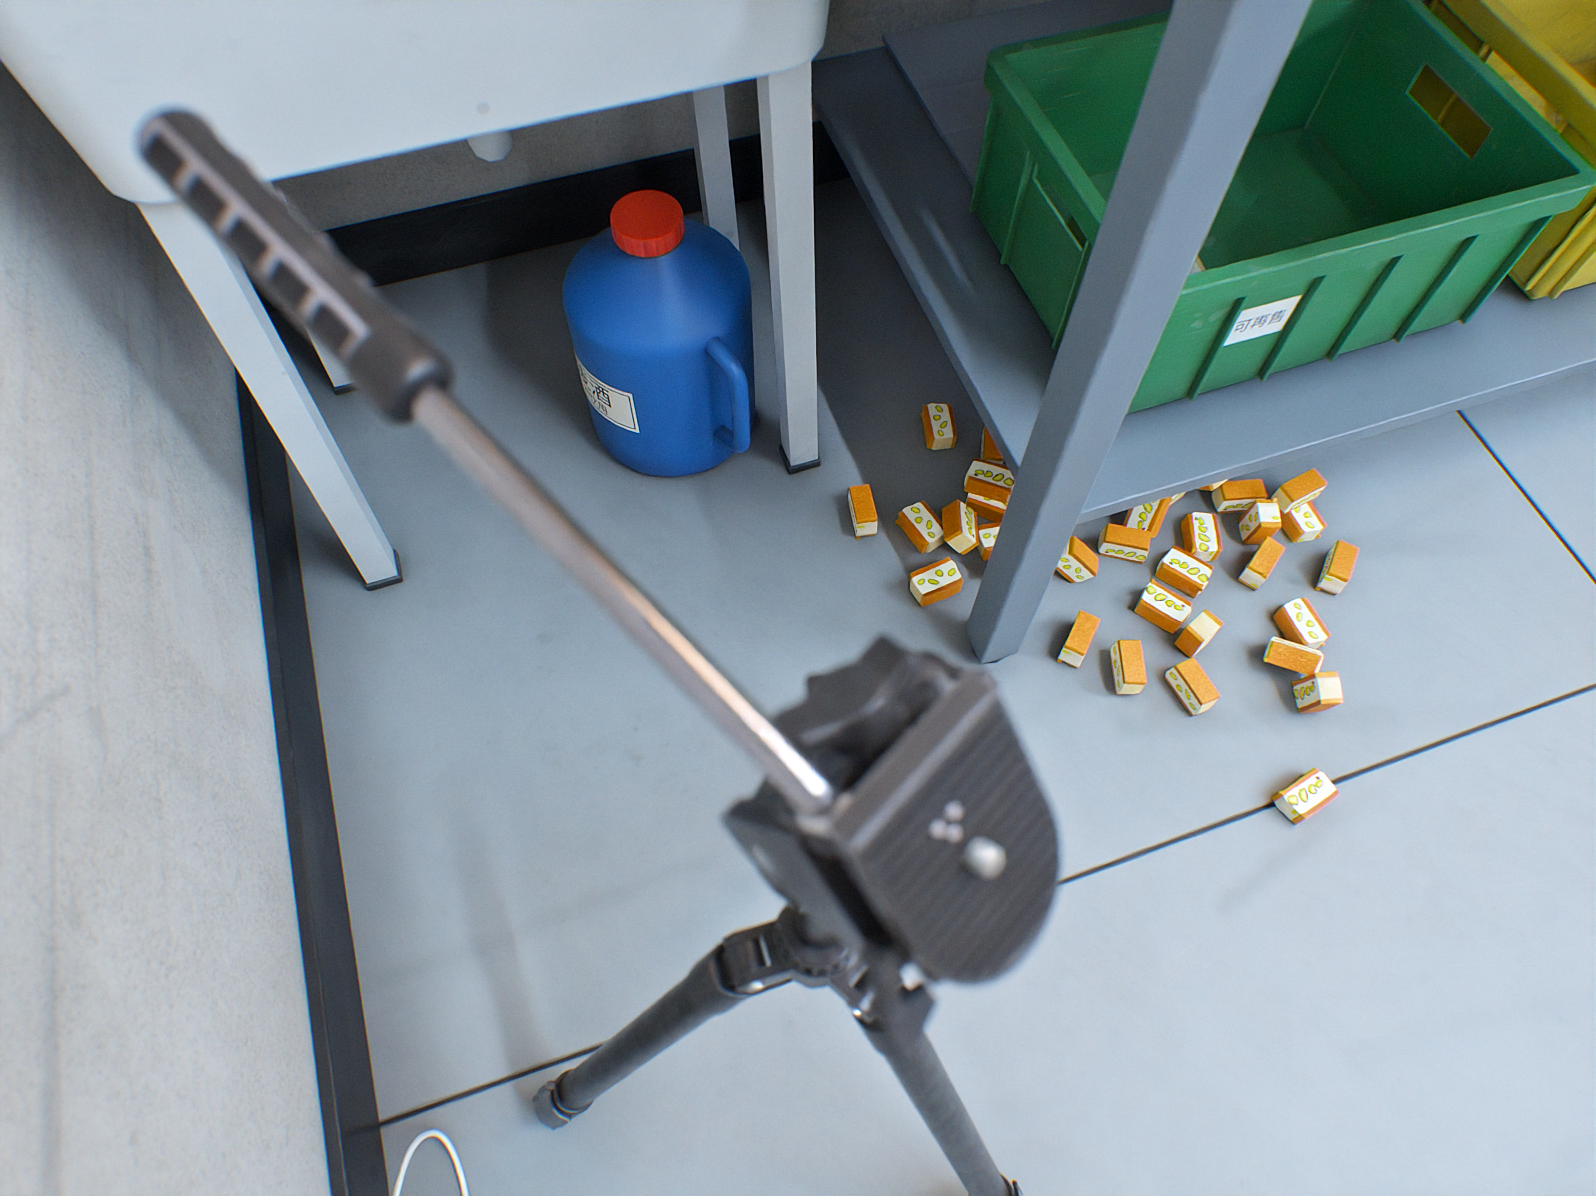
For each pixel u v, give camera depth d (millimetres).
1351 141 1024
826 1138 816
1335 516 1101
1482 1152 816
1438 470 1132
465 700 989
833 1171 805
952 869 258
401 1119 819
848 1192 798
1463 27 961
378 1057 839
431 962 875
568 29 611
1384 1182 805
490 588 1047
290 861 828
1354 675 1013
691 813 940
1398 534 1092
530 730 976
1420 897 911
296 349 1193
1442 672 1016
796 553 1071
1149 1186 802
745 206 1312
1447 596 1057
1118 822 941
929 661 300
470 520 1085
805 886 279
